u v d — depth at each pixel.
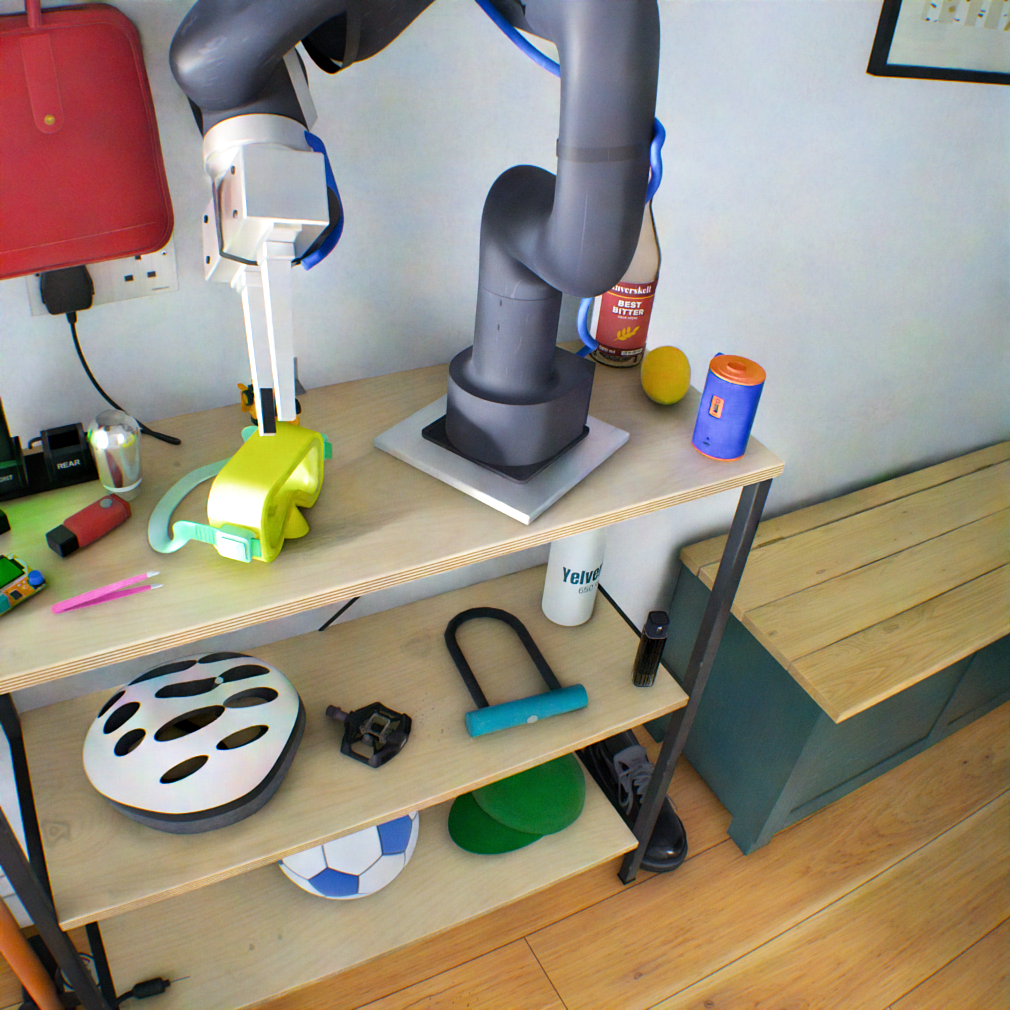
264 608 0.757
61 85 0.636
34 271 0.701
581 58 0.617
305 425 0.970
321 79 0.851
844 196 1.289
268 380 0.638
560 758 1.450
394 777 1.080
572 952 1.419
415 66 0.888
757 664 1.435
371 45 0.636
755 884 1.540
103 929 1.225
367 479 0.906
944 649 1.393
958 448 1.906
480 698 1.161
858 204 1.313
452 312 1.090
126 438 0.801
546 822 1.415
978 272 1.566
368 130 0.906
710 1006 1.357
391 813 1.042
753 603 1.444
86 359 0.901
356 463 0.925
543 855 1.407
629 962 1.411
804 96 1.144
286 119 0.612
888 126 1.247
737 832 1.589
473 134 0.964
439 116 0.933
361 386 1.041
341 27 0.604
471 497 0.898
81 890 0.913
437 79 0.907
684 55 1.025
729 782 1.573
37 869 0.942
